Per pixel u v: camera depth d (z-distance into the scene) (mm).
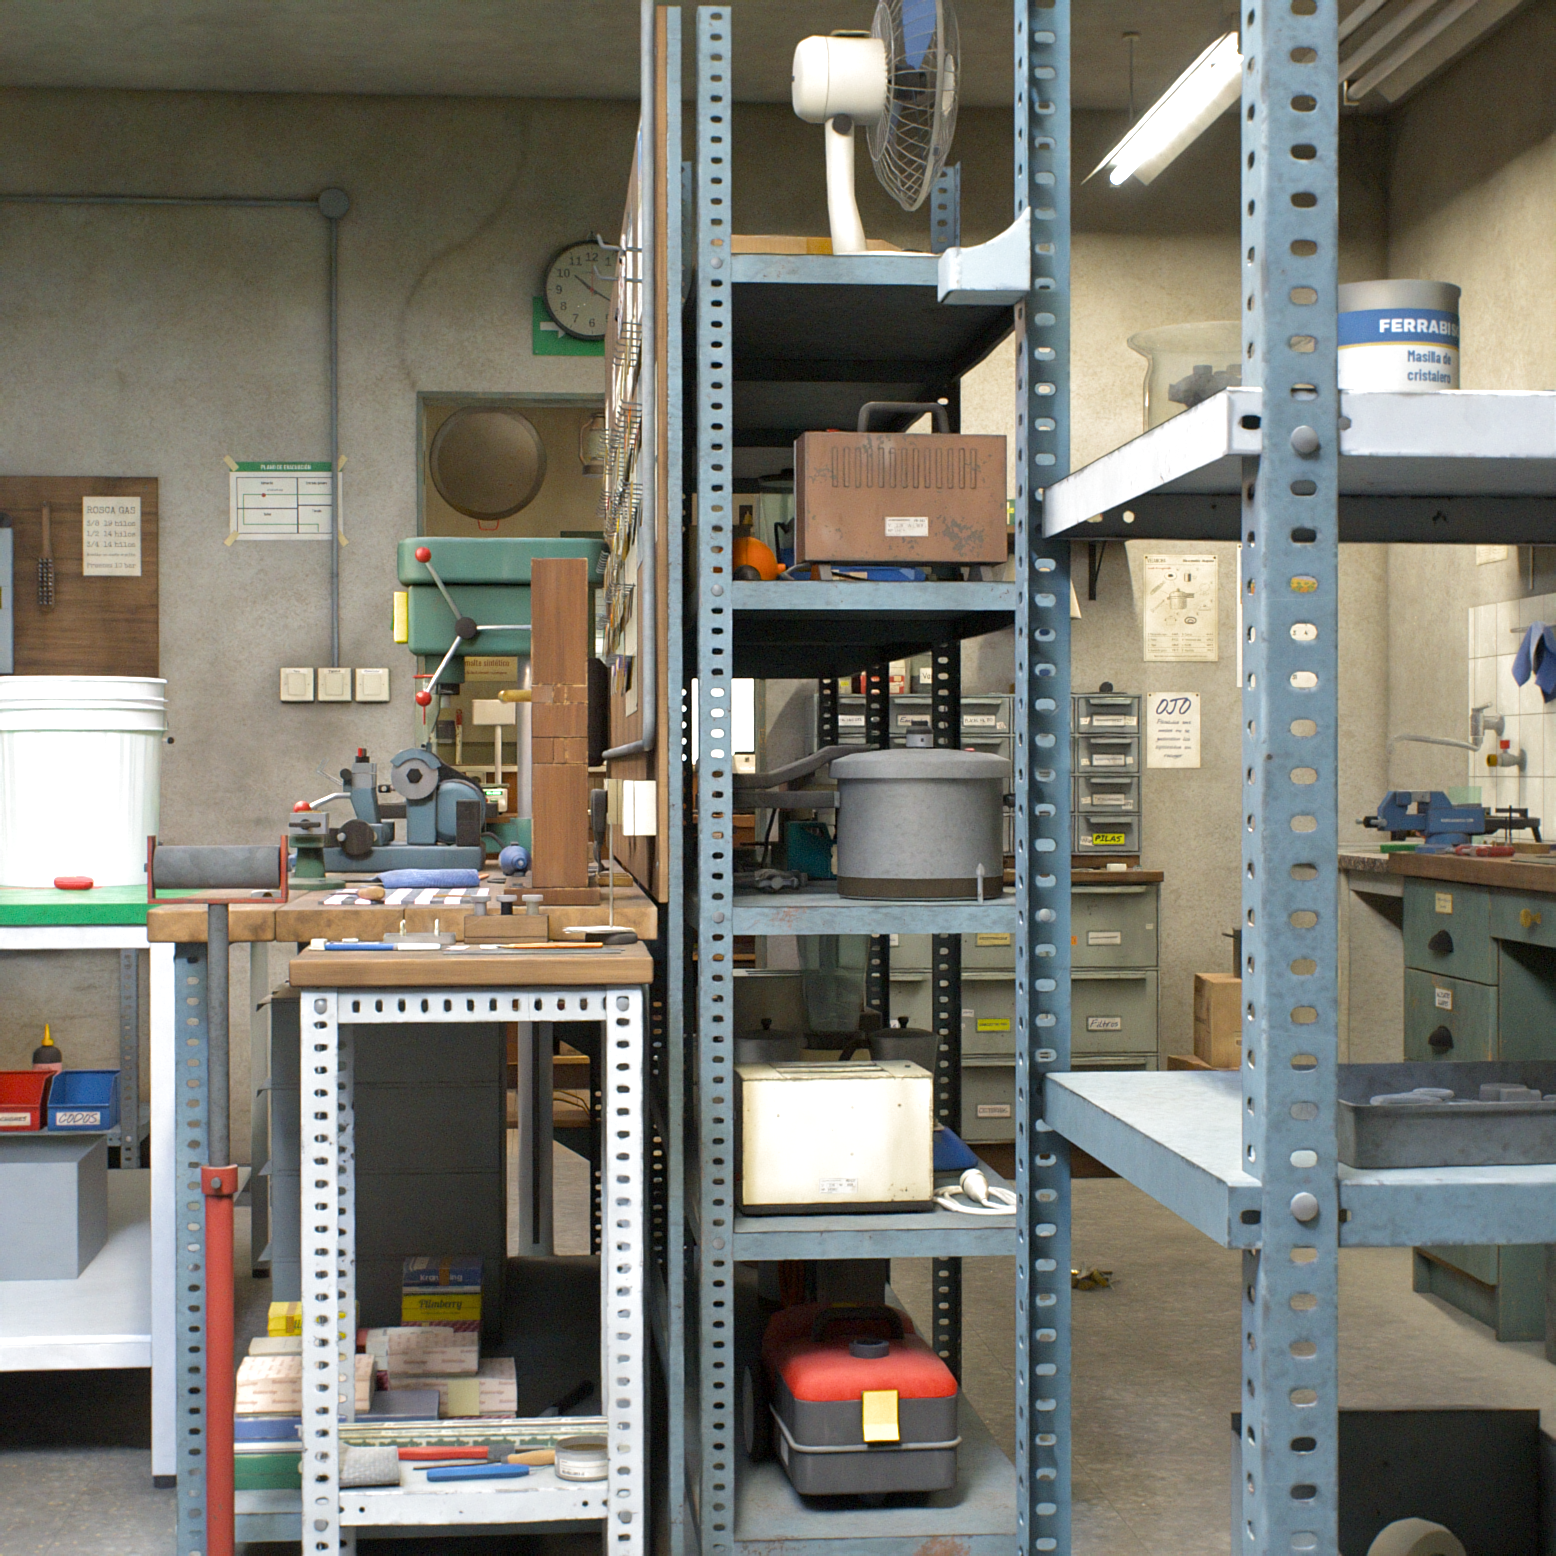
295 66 6682
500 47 6510
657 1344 4347
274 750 6950
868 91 3343
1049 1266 3191
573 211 7010
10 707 4349
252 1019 5412
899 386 4230
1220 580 7178
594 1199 4822
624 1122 2859
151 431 6915
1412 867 5129
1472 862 4800
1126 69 6725
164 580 6921
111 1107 6404
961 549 3312
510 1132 7609
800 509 3327
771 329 3682
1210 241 7167
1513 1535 1814
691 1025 3948
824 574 3288
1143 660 7160
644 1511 3184
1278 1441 1344
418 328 6975
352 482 6963
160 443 6917
